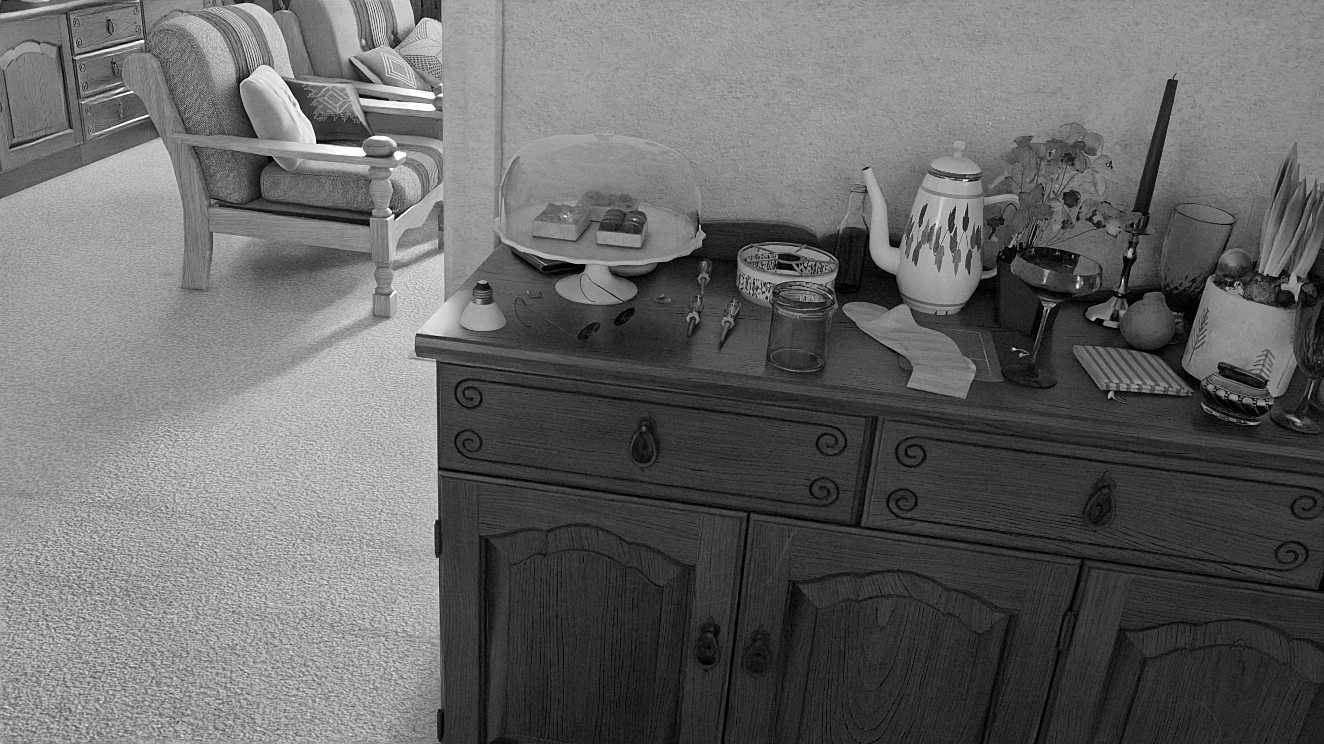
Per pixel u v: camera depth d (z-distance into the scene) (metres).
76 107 4.978
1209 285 1.491
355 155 3.544
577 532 1.604
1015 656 1.561
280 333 3.594
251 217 3.734
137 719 2.022
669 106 1.790
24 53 4.618
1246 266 1.463
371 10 4.784
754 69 1.748
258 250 4.277
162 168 5.183
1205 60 1.644
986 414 1.407
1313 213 1.440
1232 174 1.699
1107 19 1.643
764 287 1.652
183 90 3.632
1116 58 1.661
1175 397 1.468
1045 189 1.595
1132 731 1.581
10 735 1.967
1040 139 1.722
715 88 1.768
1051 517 1.471
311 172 3.711
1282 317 1.428
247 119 3.779
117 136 5.342
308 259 4.224
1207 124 1.677
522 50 1.791
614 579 1.616
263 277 4.027
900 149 1.761
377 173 3.565
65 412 3.031
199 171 3.713
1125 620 1.513
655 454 1.509
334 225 3.687
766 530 1.545
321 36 4.597
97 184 4.896
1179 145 1.695
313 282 4.015
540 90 1.812
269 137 3.668
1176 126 1.685
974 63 1.695
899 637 1.580
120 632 2.233
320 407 3.154
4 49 4.502
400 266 4.222
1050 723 1.596
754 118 1.777
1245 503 1.422
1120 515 1.455
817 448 1.486
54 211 4.531
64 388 3.156
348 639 2.260
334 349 3.511
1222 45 1.633
